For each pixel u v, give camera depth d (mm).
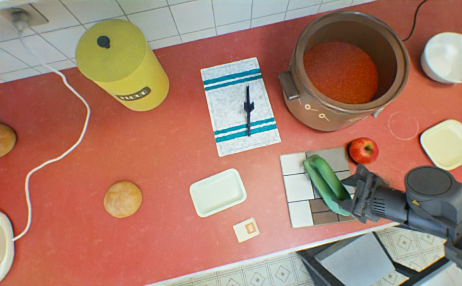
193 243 585
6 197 621
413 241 1409
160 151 641
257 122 650
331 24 533
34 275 575
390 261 1188
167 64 703
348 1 714
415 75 677
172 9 590
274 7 666
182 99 675
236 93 671
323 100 474
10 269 580
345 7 736
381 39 524
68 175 631
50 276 574
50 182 628
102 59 492
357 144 581
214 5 609
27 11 500
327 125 572
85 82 695
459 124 624
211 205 603
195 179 621
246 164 628
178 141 646
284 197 606
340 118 513
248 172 623
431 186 320
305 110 555
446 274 568
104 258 581
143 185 621
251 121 651
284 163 622
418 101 659
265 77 686
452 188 306
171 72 696
